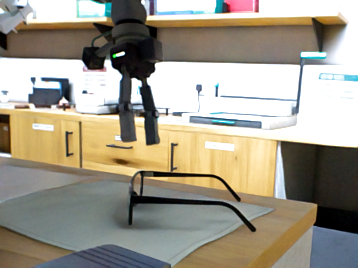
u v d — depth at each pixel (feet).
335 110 7.250
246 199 2.106
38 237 1.450
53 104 9.212
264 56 7.671
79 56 9.404
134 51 1.696
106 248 1.350
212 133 5.946
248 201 2.070
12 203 1.832
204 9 7.196
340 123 7.249
